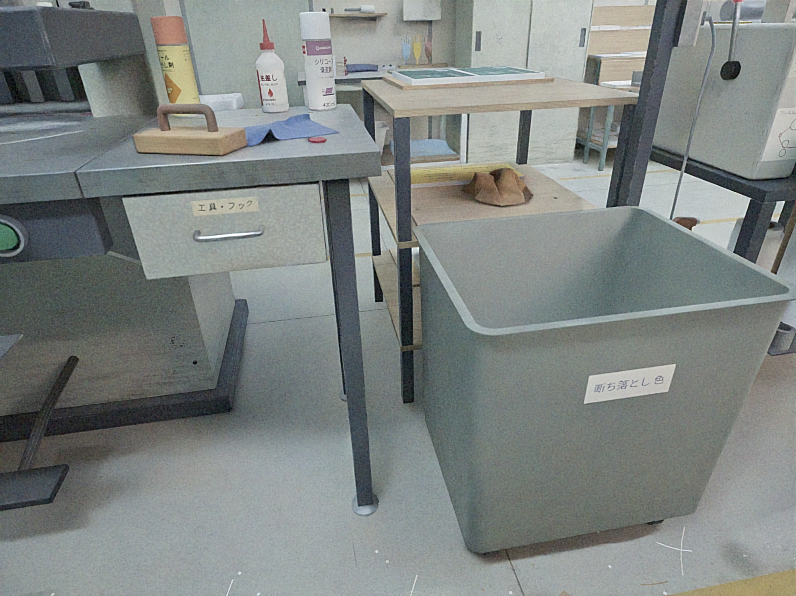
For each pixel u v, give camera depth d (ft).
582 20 11.914
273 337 6.369
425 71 5.552
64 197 2.426
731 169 4.201
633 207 4.011
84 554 3.796
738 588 3.437
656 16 3.722
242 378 5.644
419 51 12.670
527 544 3.453
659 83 3.879
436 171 5.993
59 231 2.544
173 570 3.664
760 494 4.103
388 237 9.226
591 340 2.624
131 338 4.695
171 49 3.488
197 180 2.496
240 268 2.764
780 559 3.612
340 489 4.261
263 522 3.998
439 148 13.065
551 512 3.312
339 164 2.580
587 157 13.372
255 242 2.709
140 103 3.878
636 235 4.061
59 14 2.413
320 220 2.714
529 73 5.029
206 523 4.005
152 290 4.508
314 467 4.481
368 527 3.933
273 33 12.195
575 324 2.510
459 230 3.828
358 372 3.390
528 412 2.808
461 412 3.049
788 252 4.683
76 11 2.612
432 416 4.120
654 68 3.817
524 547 3.748
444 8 12.581
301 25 3.583
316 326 6.573
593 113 12.828
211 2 11.683
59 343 4.594
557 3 11.643
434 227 3.781
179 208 2.555
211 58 12.217
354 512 4.050
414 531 3.891
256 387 5.496
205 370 4.998
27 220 2.493
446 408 3.495
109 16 3.052
